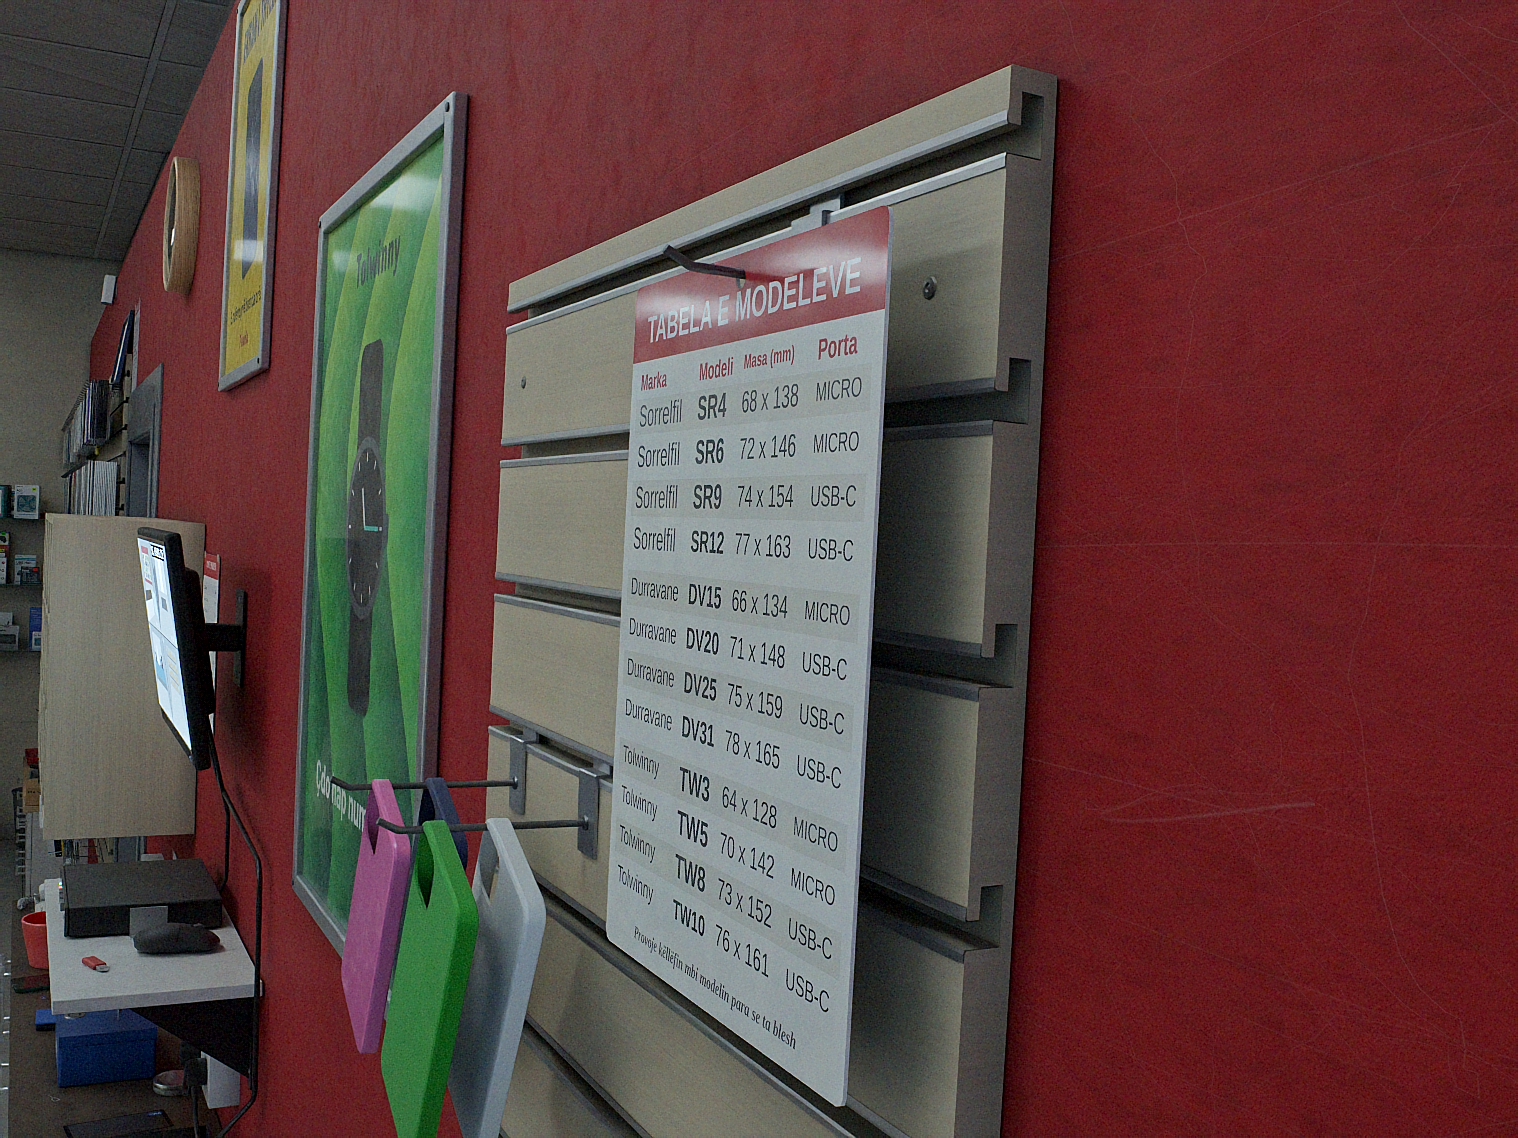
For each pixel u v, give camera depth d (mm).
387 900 773
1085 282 446
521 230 956
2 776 7558
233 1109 2037
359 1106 1310
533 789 837
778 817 507
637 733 623
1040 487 463
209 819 2355
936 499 480
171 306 3303
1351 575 353
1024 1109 459
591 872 750
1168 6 416
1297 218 371
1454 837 325
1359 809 348
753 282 538
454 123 1076
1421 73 338
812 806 486
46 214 6544
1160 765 410
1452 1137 321
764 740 518
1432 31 335
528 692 850
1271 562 376
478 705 1008
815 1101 543
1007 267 453
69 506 6136
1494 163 320
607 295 754
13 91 4583
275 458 1848
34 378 7545
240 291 2168
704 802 561
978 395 468
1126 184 430
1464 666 324
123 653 2459
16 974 2771
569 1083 769
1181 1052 398
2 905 6333
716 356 565
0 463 7487
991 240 457
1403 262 342
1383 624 344
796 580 501
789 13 626
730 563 548
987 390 456
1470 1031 319
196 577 1895
